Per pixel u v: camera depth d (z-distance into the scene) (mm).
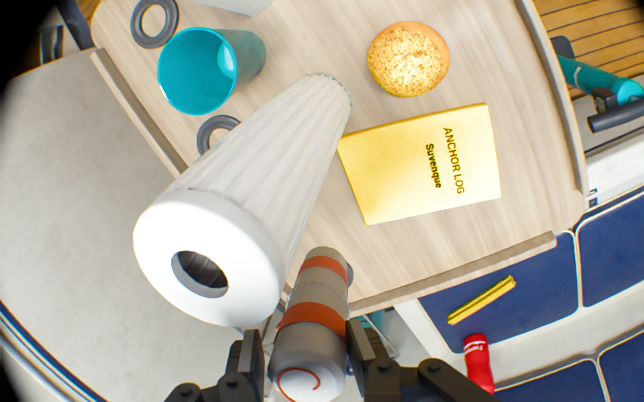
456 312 775
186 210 100
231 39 214
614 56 710
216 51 285
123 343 739
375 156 335
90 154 819
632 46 662
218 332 1084
